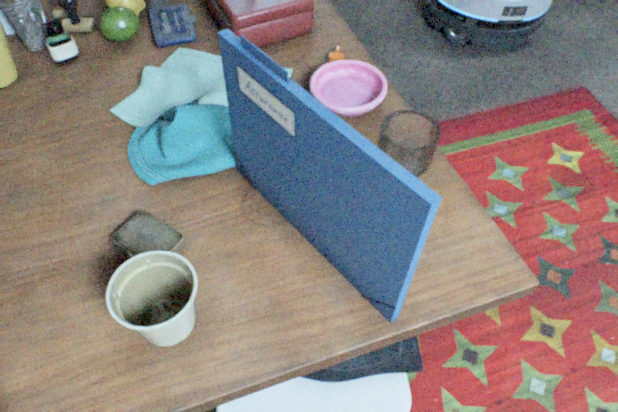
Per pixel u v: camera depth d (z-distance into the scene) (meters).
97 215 0.700
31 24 0.879
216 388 0.557
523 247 1.541
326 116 0.483
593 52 2.139
